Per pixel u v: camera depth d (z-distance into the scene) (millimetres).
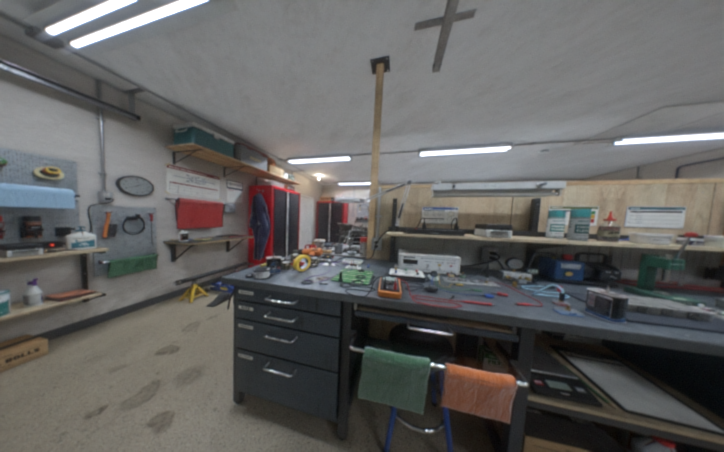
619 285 882
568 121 1897
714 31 994
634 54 1139
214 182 2460
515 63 1225
